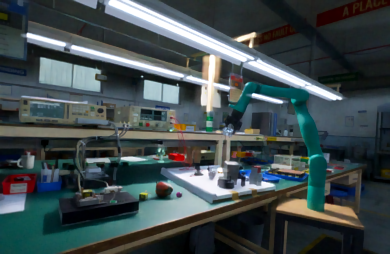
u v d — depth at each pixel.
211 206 1.039
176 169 1.758
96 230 0.740
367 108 6.453
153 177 1.575
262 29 4.650
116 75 6.666
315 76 7.599
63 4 2.284
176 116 8.241
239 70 4.292
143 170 1.809
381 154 5.631
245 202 1.169
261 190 1.308
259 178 1.358
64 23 4.894
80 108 1.226
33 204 0.938
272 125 2.918
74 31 5.291
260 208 3.184
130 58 1.981
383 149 6.100
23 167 1.599
